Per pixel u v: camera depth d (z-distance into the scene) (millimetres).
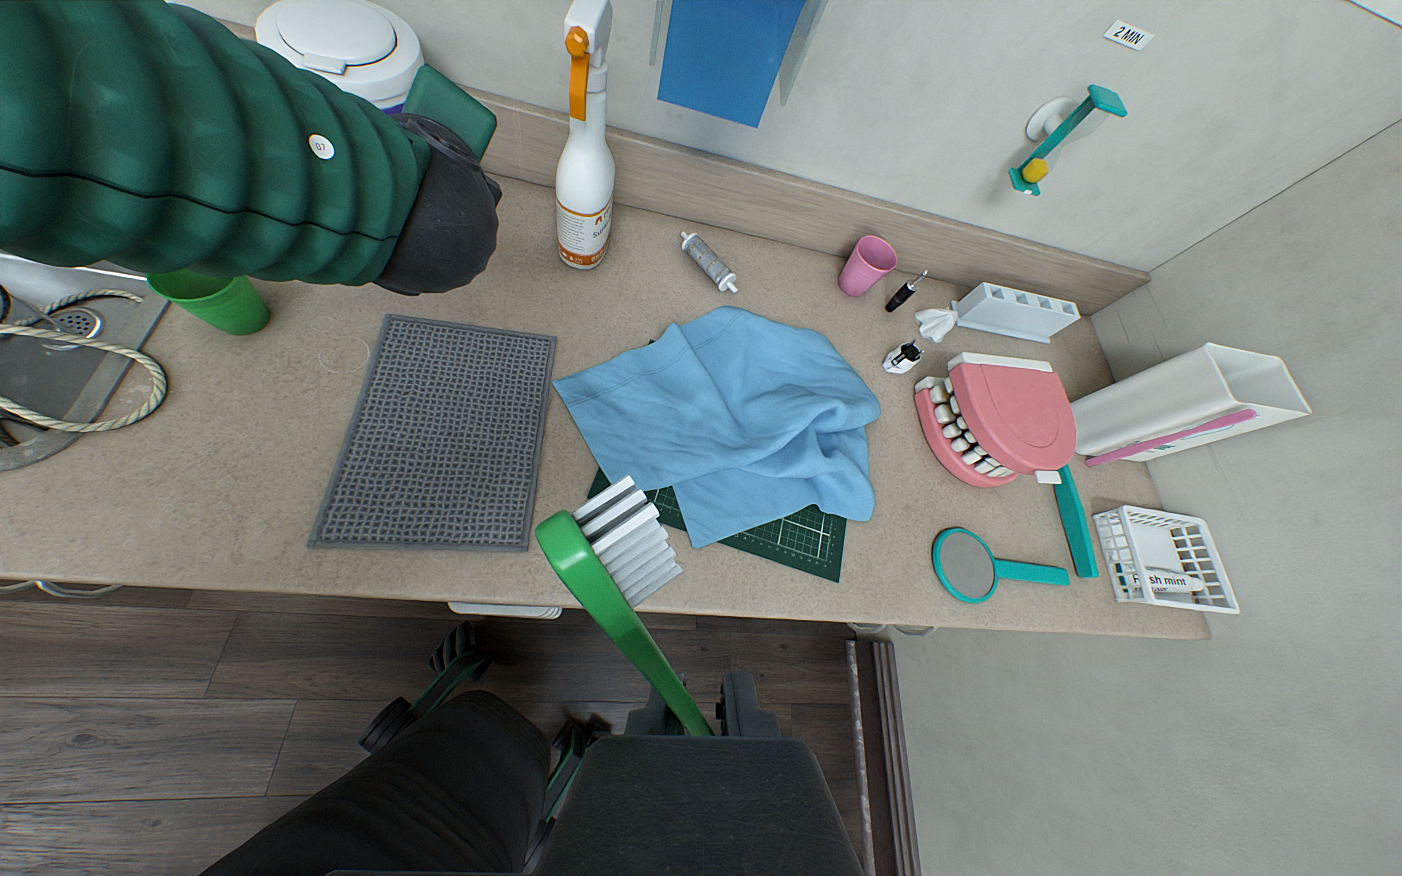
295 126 127
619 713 1165
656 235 647
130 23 98
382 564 413
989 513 605
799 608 492
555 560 63
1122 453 639
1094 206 645
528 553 446
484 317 532
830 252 718
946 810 996
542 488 474
